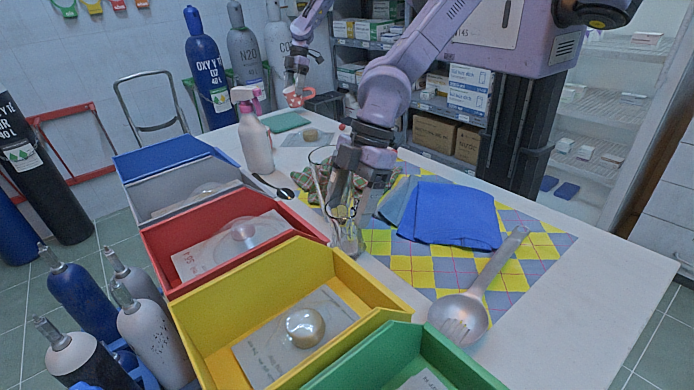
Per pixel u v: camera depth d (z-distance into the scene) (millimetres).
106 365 820
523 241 596
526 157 1033
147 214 692
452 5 434
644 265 526
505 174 1126
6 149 1764
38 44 1854
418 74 472
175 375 943
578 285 507
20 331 1619
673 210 1383
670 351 1268
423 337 410
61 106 2038
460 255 582
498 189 742
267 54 2563
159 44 2222
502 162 1119
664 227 1434
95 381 795
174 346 915
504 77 995
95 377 792
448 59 929
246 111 802
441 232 610
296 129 1144
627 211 1772
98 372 797
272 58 2543
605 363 404
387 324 340
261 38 2624
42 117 1973
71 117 2093
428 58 459
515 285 517
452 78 2142
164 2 2138
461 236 593
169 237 547
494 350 433
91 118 2162
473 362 358
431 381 351
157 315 852
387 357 373
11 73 1835
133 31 2104
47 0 1801
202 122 2621
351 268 499
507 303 490
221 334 456
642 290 487
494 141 1117
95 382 795
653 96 1240
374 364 360
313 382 297
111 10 1991
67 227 2105
